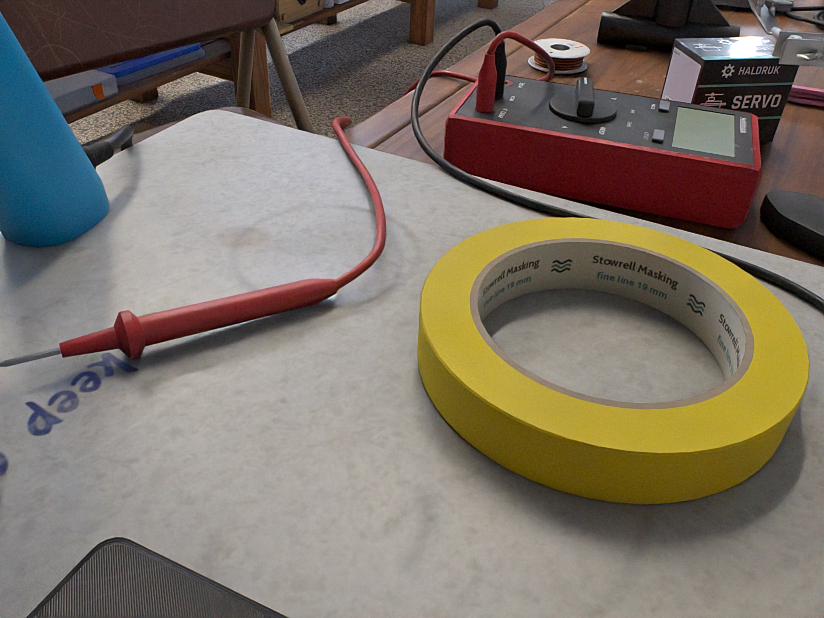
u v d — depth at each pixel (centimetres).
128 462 18.8
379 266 26.4
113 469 18.6
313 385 21.3
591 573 16.8
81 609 13.7
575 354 22.9
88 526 17.3
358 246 27.4
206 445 19.4
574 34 59.2
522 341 23.3
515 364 19.5
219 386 21.2
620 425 17.9
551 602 16.2
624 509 18.2
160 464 18.8
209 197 29.9
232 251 26.8
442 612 15.9
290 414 20.4
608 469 17.7
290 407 20.6
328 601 16.0
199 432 19.7
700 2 54.2
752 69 40.4
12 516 17.4
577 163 35.6
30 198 25.0
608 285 25.4
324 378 21.6
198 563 16.6
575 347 23.1
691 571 16.9
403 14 313.8
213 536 17.2
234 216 28.8
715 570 16.9
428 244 27.6
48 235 26.3
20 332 22.7
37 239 26.3
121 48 85.0
